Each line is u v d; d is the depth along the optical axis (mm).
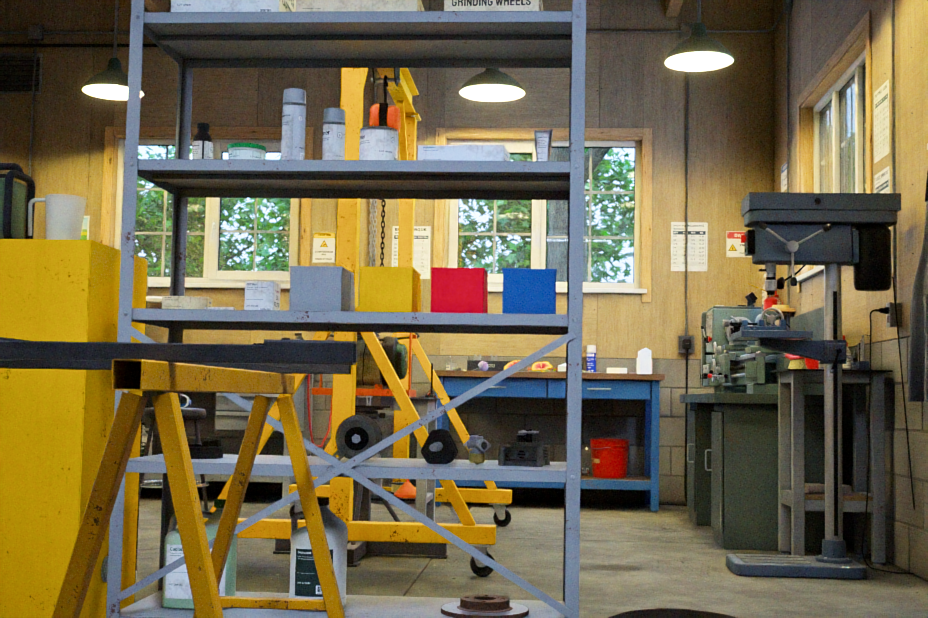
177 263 3630
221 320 3156
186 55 3638
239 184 3558
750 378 6020
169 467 1574
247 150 3364
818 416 5801
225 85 8652
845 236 5058
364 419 3302
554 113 8476
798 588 4591
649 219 8360
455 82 8541
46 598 3125
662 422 8259
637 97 8445
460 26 3304
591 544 5878
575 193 3115
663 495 8220
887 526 5415
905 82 5232
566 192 3564
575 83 3138
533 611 3297
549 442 8299
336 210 8526
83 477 3157
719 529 5846
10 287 3197
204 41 3435
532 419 8319
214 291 8540
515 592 4369
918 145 5032
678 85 8433
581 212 3110
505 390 7754
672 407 8262
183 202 3643
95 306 3224
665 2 8475
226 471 3124
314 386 8440
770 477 5794
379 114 5828
